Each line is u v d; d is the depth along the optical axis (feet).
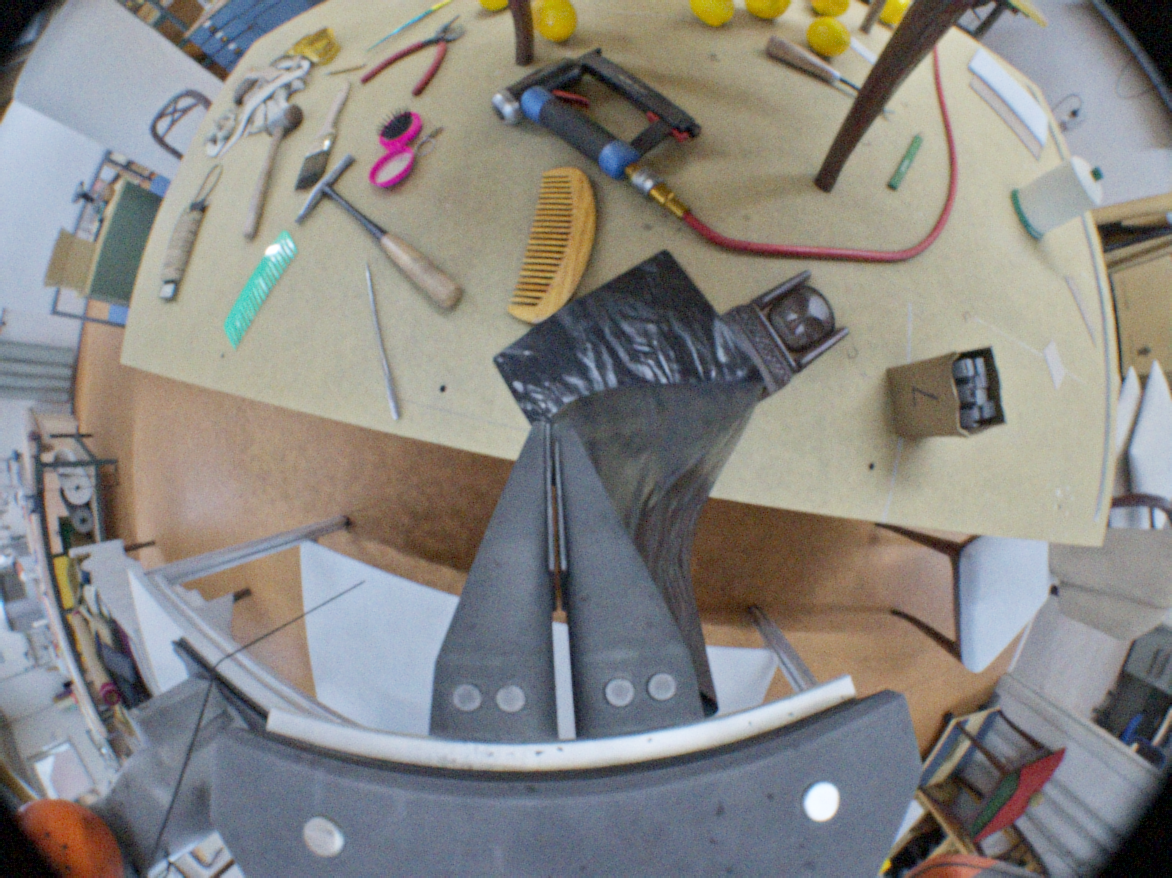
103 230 2.311
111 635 2.008
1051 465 0.781
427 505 3.956
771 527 3.476
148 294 1.476
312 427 4.193
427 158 1.128
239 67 1.467
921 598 3.170
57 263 1.654
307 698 1.287
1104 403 0.681
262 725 0.965
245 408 4.417
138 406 5.188
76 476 4.178
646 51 1.014
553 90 0.980
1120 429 1.079
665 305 1.002
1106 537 0.959
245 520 4.443
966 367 0.645
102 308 6.088
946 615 3.088
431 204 1.121
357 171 1.175
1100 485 0.686
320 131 1.169
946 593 3.104
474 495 3.879
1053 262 0.741
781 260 0.972
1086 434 0.723
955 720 2.657
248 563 4.459
